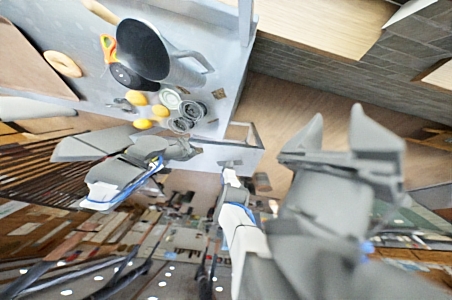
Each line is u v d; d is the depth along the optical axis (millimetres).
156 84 341
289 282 74
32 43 312
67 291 2157
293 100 1020
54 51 313
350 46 283
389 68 398
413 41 268
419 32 242
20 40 310
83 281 2593
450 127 1065
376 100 830
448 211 1682
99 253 4597
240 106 1118
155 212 6851
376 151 62
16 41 312
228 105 399
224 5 200
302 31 272
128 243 5603
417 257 1744
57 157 902
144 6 241
